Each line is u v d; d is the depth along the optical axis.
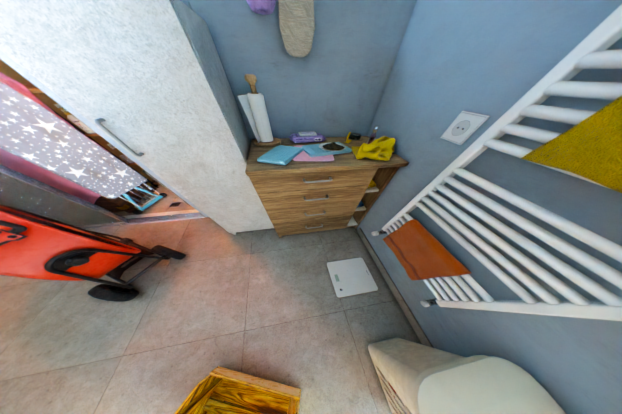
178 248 1.176
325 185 0.726
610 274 0.238
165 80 0.386
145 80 0.380
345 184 0.744
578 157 0.239
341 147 0.672
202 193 0.764
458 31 0.418
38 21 0.288
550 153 0.265
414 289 0.784
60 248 0.625
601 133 0.220
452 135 0.473
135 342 0.768
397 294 0.922
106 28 0.306
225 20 0.481
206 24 0.475
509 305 0.367
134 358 0.726
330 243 1.249
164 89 0.401
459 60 0.428
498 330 0.458
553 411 0.322
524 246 0.322
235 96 0.657
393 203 0.818
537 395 0.338
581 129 0.234
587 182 0.279
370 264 1.119
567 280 0.321
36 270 0.588
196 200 0.802
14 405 0.617
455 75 0.444
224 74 0.572
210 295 0.937
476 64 0.395
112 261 0.798
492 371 0.365
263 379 0.629
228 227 1.118
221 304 0.903
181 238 1.247
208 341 0.779
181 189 0.718
